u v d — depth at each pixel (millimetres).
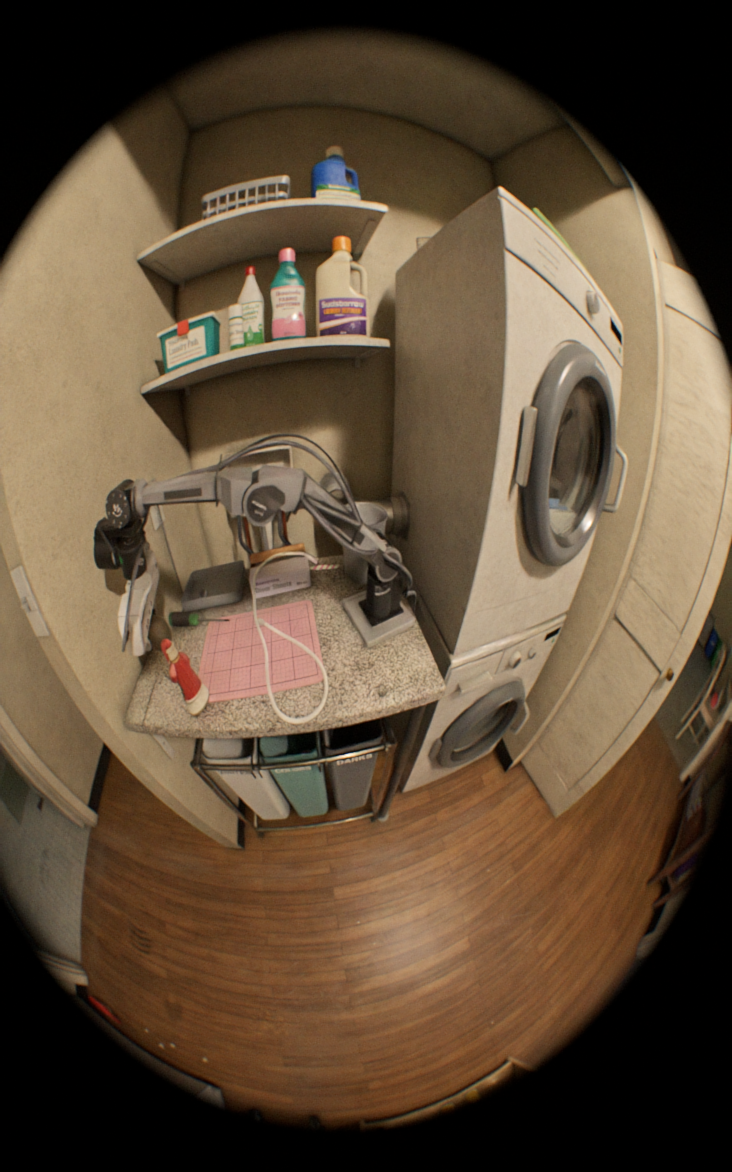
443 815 960
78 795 588
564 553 449
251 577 659
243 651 539
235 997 307
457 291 346
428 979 401
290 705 451
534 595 562
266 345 512
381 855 863
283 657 530
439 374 497
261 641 562
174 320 571
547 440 313
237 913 622
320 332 576
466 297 327
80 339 190
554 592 585
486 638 589
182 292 537
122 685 395
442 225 538
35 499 163
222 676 487
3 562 312
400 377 720
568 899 394
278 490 374
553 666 774
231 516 926
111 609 390
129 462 458
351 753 576
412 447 717
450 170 367
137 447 488
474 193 419
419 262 436
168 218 308
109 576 390
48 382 140
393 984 413
